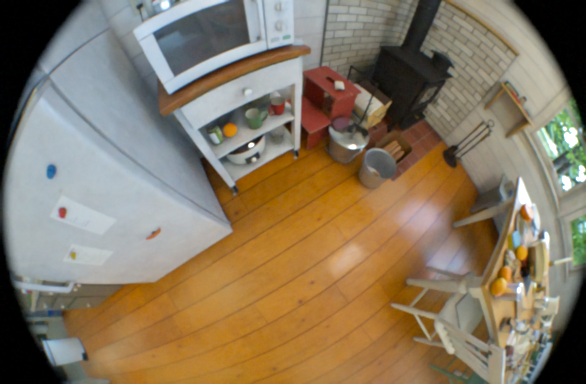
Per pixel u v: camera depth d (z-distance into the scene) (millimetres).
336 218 1191
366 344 918
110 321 822
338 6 661
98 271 405
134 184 322
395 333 932
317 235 1155
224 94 543
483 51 484
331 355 899
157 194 410
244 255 1108
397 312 983
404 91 1020
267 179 1271
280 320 982
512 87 414
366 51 1166
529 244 366
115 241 396
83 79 119
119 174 267
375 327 957
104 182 244
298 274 1078
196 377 782
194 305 985
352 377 829
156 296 977
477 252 1090
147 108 515
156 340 852
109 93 237
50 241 144
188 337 900
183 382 744
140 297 957
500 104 644
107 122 227
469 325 534
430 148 1404
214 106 562
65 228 189
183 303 982
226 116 934
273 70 563
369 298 1025
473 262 1064
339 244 1138
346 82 1000
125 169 277
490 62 492
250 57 495
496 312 296
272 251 1120
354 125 1103
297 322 980
